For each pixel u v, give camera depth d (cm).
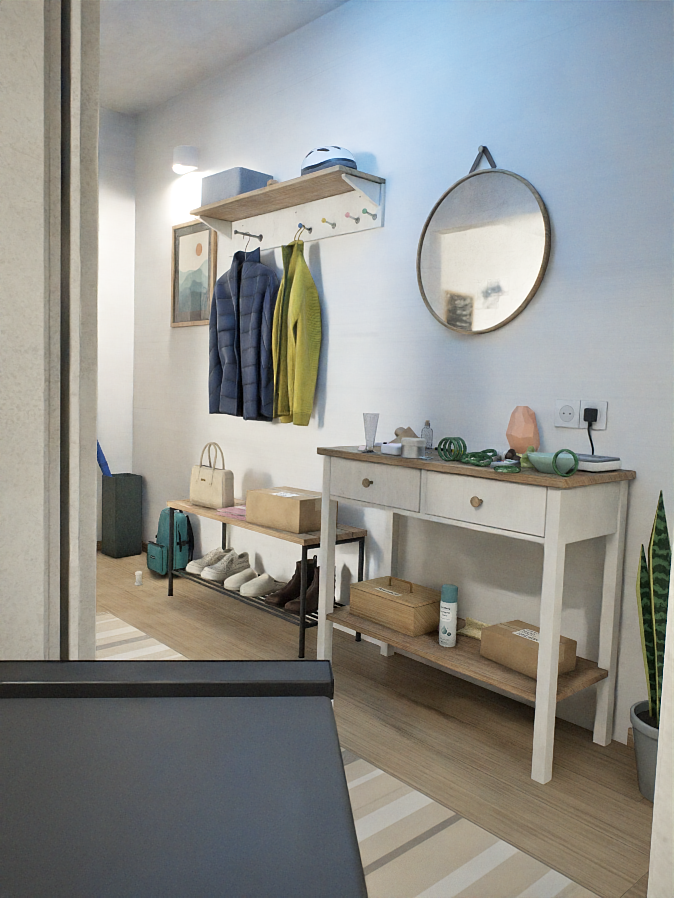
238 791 61.9
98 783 62.5
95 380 96.8
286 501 276.7
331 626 252.4
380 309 279.1
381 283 278.3
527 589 233.9
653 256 200.5
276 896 49.4
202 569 326.0
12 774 63.4
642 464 204.6
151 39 324.6
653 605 178.3
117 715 75.2
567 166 219.0
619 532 204.1
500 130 236.3
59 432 93.2
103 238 414.3
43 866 51.6
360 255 286.4
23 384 88.4
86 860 52.4
